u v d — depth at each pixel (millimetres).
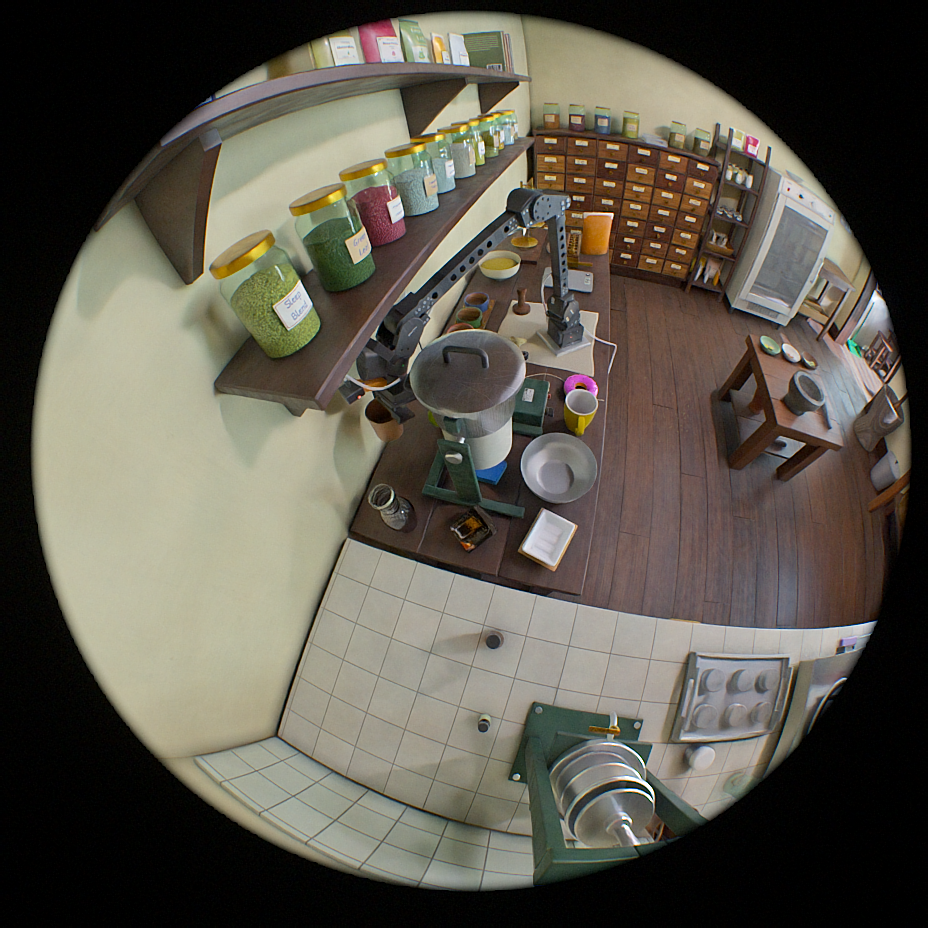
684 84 1021
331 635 689
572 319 954
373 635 684
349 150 484
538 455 846
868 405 1523
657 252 2228
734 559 1339
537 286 1271
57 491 168
